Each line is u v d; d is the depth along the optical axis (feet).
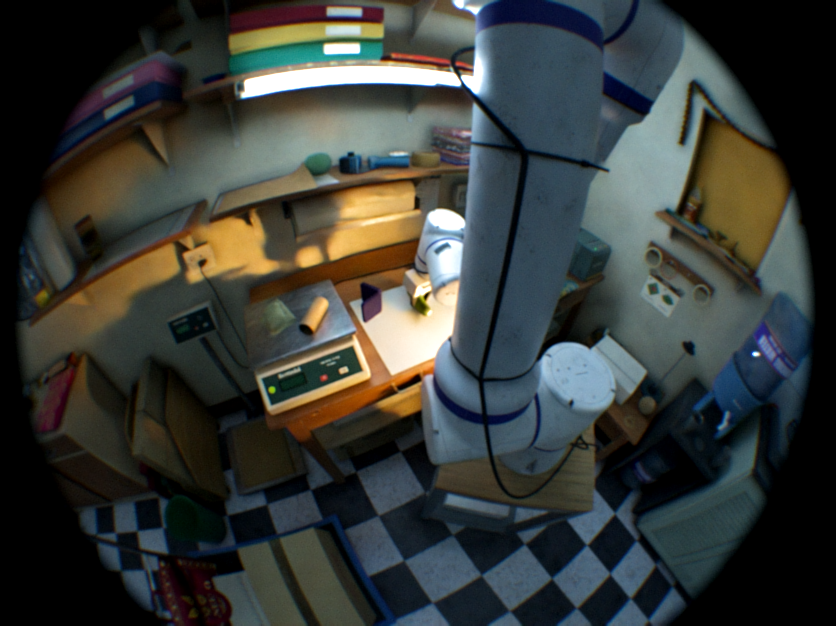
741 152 1.320
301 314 2.362
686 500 1.954
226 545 2.624
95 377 2.165
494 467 1.050
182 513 2.450
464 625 2.077
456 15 2.085
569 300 3.708
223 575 1.840
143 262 2.236
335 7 1.162
